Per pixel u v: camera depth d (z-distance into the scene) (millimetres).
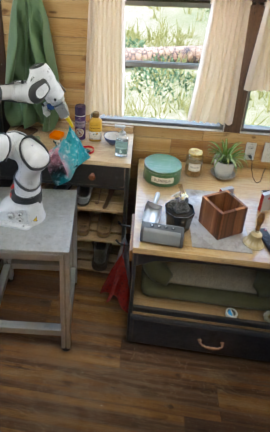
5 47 2069
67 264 1606
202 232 1689
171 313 1772
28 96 1653
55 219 1752
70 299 1748
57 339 1901
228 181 2032
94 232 2191
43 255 1595
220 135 2097
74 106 2155
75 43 2002
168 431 1559
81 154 1924
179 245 1596
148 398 1667
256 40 1830
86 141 2076
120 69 1991
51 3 1933
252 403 1652
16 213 1692
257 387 1709
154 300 1857
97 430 1560
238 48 1854
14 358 1817
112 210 2047
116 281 1808
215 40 1853
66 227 1706
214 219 1639
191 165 2032
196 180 2038
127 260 1921
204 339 1783
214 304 1839
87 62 1988
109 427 1570
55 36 2005
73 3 1917
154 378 1740
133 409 1629
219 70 1898
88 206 2075
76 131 2065
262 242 1626
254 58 1858
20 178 1615
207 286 1843
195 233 1683
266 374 1758
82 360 1810
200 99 1993
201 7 1862
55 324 1816
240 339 1748
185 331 1779
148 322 1791
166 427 1571
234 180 2040
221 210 1764
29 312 2032
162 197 1909
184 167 2146
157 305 1832
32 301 2091
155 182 1982
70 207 1827
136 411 1622
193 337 1788
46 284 2190
